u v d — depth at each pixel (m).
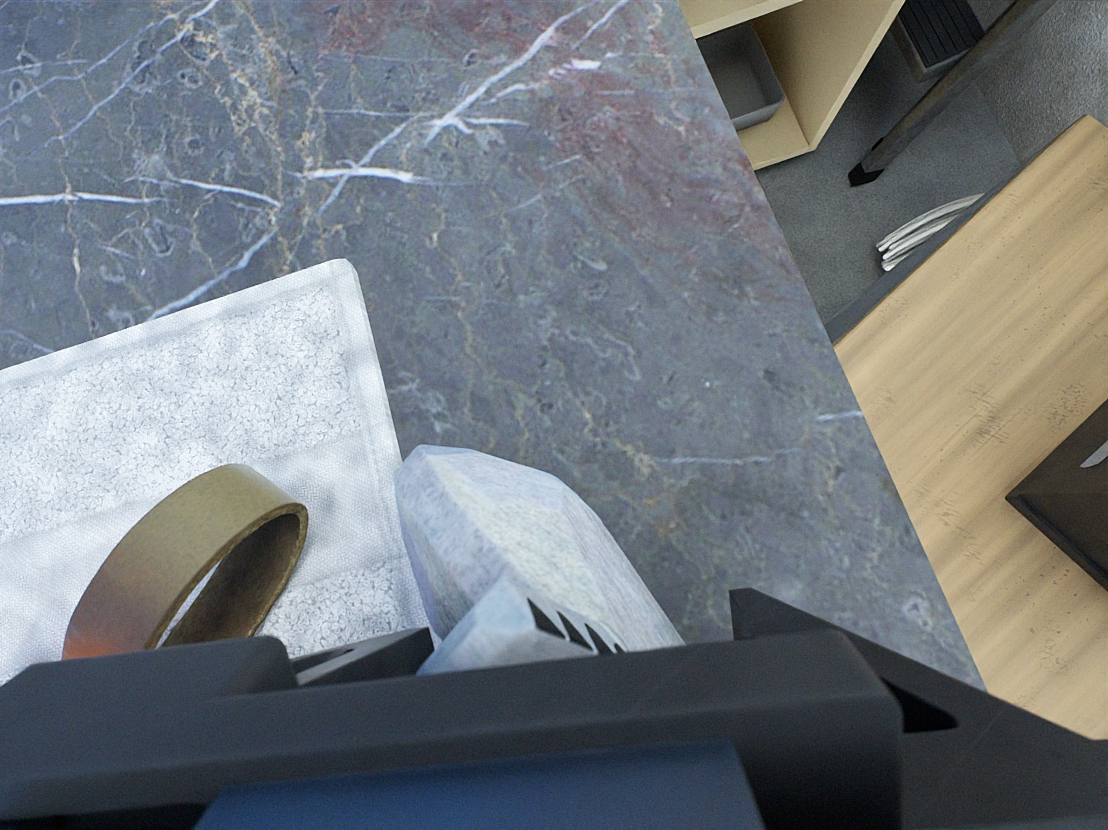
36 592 0.144
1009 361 0.281
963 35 0.698
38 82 0.179
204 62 0.173
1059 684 0.254
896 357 0.287
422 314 0.150
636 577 0.099
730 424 0.136
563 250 0.149
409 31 0.166
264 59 0.171
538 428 0.141
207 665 0.052
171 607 0.101
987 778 0.052
